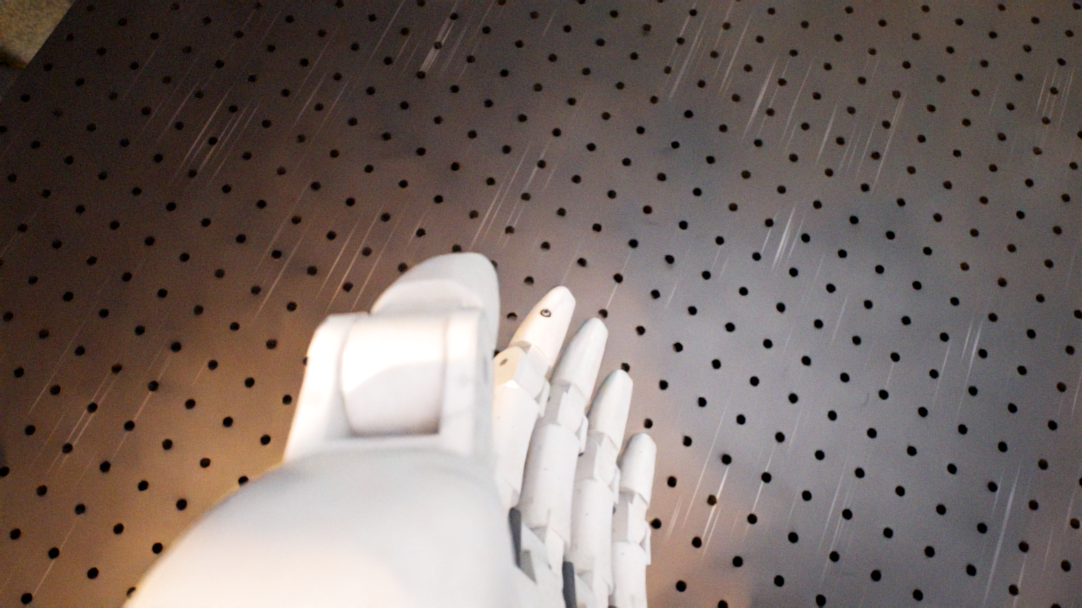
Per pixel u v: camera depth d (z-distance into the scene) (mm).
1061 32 325
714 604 255
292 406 268
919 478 269
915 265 292
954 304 292
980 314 288
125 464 261
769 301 286
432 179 295
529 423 110
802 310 285
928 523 265
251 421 266
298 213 289
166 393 268
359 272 283
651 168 300
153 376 270
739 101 310
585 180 297
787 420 273
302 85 305
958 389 279
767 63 315
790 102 310
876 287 289
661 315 283
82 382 268
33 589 249
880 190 301
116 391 268
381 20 314
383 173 295
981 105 313
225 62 306
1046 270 294
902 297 288
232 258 283
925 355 282
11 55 812
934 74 317
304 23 313
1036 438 275
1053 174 305
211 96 302
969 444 273
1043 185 304
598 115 306
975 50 321
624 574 123
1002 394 279
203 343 274
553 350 131
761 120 308
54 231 283
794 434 272
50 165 291
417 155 298
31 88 300
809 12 323
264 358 273
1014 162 306
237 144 296
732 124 307
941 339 290
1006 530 265
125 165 292
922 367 281
